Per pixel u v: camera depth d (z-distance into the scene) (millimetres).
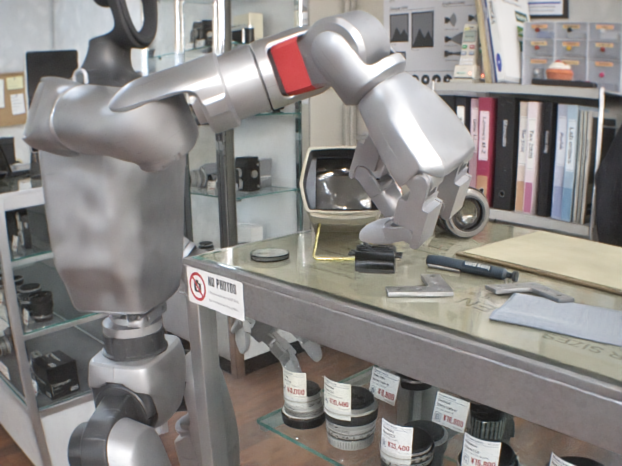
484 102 1529
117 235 688
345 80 428
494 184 1590
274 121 2572
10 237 1668
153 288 764
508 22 1541
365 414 718
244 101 461
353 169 493
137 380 789
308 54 442
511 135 1510
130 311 750
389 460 671
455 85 1561
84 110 492
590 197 1436
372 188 493
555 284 587
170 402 841
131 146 468
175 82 444
